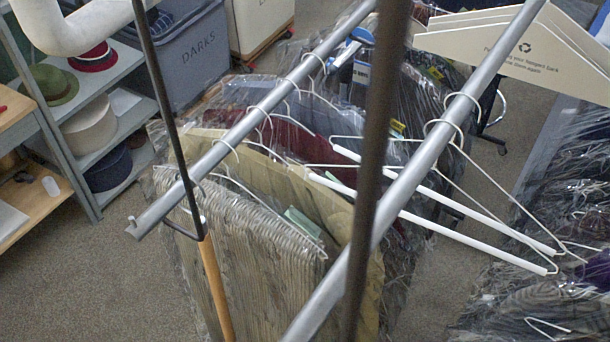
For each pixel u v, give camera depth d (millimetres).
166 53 2932
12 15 2689
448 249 2888
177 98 3199
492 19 1121
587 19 4025
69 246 2912
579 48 1025
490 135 3251
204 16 3062
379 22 148
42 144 2833
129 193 3134
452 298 2711
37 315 2666
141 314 2666
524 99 3609
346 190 921
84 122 2694
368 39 1333
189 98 3304
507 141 3374
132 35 2873
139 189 3151
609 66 1072
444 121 712
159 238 2940
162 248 2900
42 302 2709
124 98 3038
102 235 2955
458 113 724
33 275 2804
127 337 2593
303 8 4274
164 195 841
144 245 2913
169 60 2976
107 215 3037
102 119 2726
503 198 3098
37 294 2737
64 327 2626
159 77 580
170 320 2645
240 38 3505
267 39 3726
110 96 3048
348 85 1377
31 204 2690
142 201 3097
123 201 3098
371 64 161
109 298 2720
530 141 3373
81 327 2626
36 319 2653
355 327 299
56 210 3061
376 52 156
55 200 2704
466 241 858
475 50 1108
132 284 2768
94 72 2668
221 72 3473
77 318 2655
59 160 2569
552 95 3632
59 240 2936
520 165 3252
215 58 3339
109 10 1012
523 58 1069
